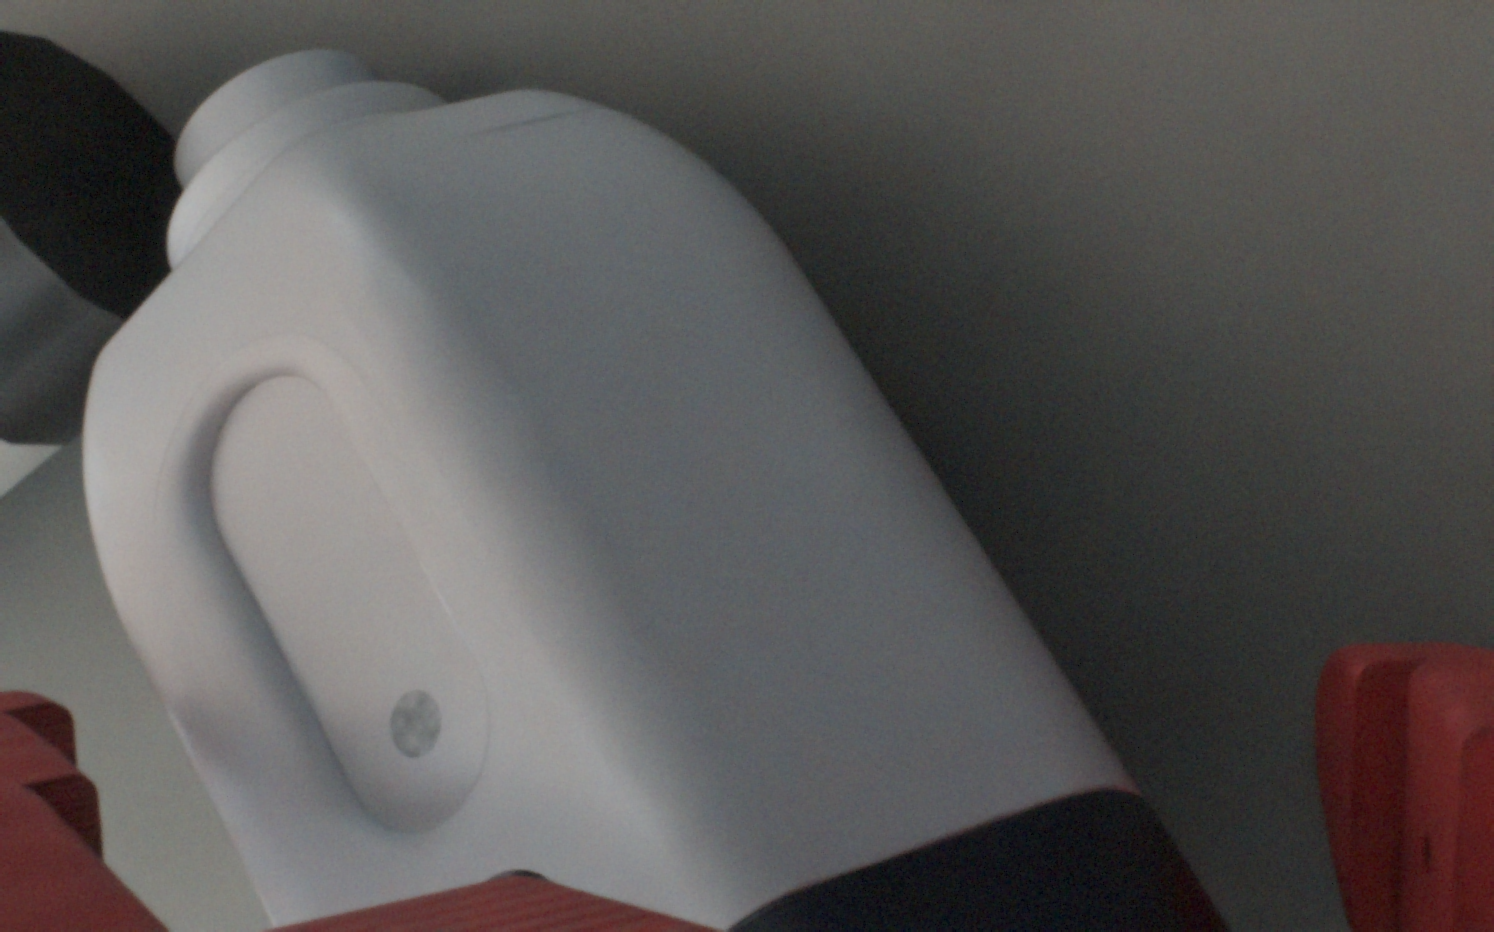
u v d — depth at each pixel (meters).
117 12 0.173
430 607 0.139
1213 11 0.153
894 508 0.140
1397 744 0.140
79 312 0.159
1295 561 0.156
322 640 0.142
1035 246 0.158
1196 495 0.157
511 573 0.135
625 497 0.136
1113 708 0.160
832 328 0.147
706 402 0.140
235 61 0.171
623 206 0.146
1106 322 0.157
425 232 0.142
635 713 0.131
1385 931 0.142
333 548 0.142
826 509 0.139
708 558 0.136
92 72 0.170
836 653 0.135
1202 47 0.153
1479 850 0.130
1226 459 0.156
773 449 0.140
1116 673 0.160
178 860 0.180
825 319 0.147
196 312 0.148
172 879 0.180
